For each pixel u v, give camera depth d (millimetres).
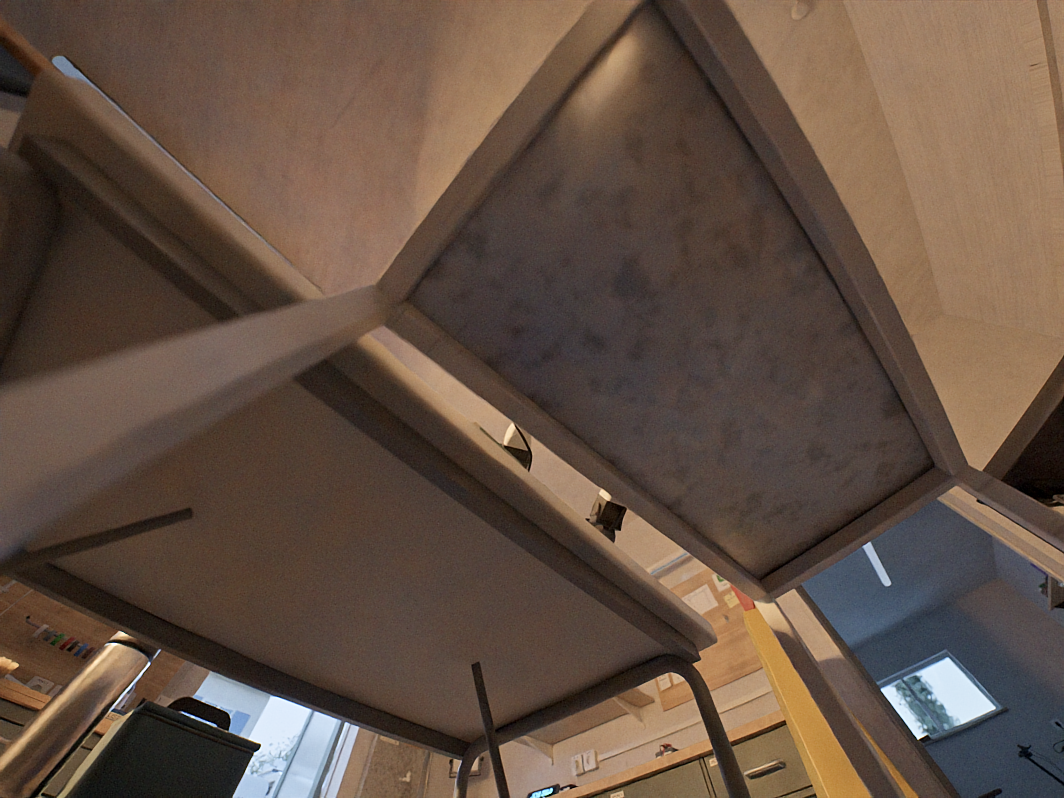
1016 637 3473
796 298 340
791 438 418
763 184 294
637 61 251
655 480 433
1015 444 847
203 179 1709
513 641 480
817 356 371
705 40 229
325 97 1603
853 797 655
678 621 483
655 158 281
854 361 376
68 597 367
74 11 1357
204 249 241
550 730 1966
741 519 476
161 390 105
